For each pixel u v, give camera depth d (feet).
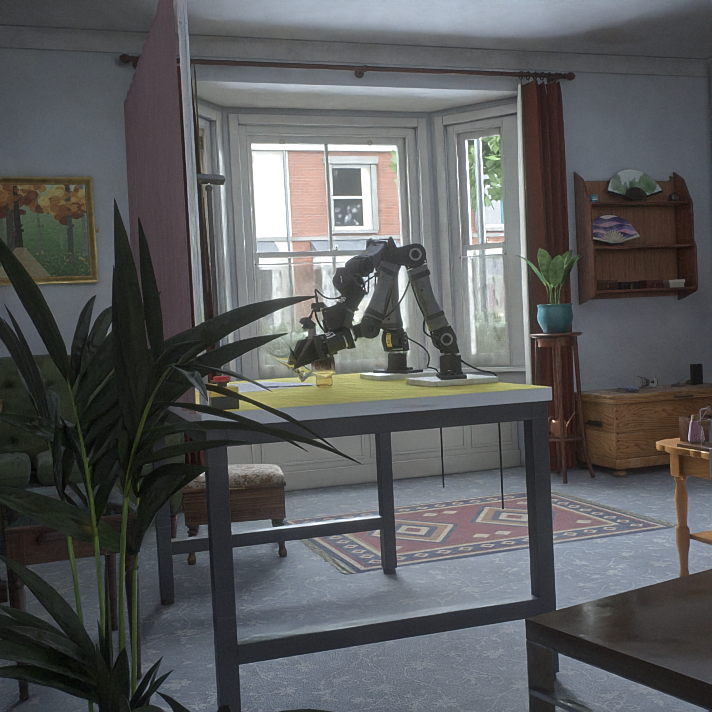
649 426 18.359
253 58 17.565
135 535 3.587
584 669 8.515
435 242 20.917
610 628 5.199
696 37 18.737
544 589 8.238
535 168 18.886
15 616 3.455
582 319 19.868
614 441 18.201
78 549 8.580
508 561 12.381
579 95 19.751
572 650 5.126
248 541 11.466
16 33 16.138
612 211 20.025
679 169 20.560
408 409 7.780
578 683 8.201
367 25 16.907
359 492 17.982
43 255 16.448
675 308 20.592
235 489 12.934
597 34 18.177
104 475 3.388
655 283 19.857
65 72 16.526
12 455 14.945
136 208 10.340
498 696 8.004
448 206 20.746
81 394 3.354
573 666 8.600
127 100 10.766
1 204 16.220
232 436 7.364
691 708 7.586
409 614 7.957
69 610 3.445
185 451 3.321
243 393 9.337
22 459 14.138
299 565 12.712
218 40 17.163
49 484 14.081
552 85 19.001
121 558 3.338
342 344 9.048
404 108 20.307
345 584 11.671
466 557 12.685
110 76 16.765
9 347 3.802
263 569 12.597
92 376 3.337
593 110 19.862
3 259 3.196
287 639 7.531
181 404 3.131
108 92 16.759
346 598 11.074
